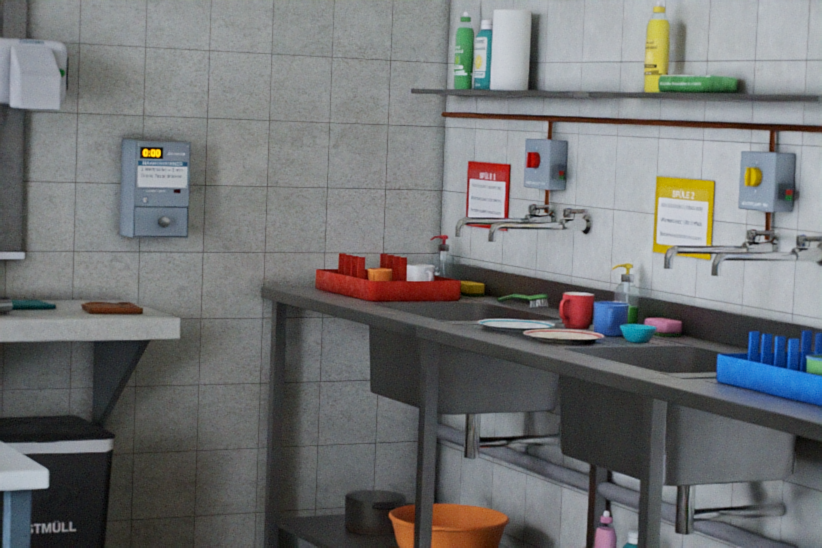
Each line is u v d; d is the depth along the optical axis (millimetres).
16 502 3139
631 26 5384
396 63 6237
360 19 6168
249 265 6073
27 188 5741
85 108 5798
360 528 5947
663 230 5237
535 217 5707
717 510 4700
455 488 6270
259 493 6154
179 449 6022
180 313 5985
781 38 4805
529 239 5864
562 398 4710
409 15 6242
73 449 5421
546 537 5778
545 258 5783
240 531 6136
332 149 6163
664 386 4148
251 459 6132
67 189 5794
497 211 6020
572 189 5652
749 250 4781
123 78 5841
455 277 6237
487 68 5884
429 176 6324
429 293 5816
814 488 4693
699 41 5105
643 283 5332
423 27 6268
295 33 6074
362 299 5783
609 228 5481
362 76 6188
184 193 5828
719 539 4960
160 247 5939
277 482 6092
